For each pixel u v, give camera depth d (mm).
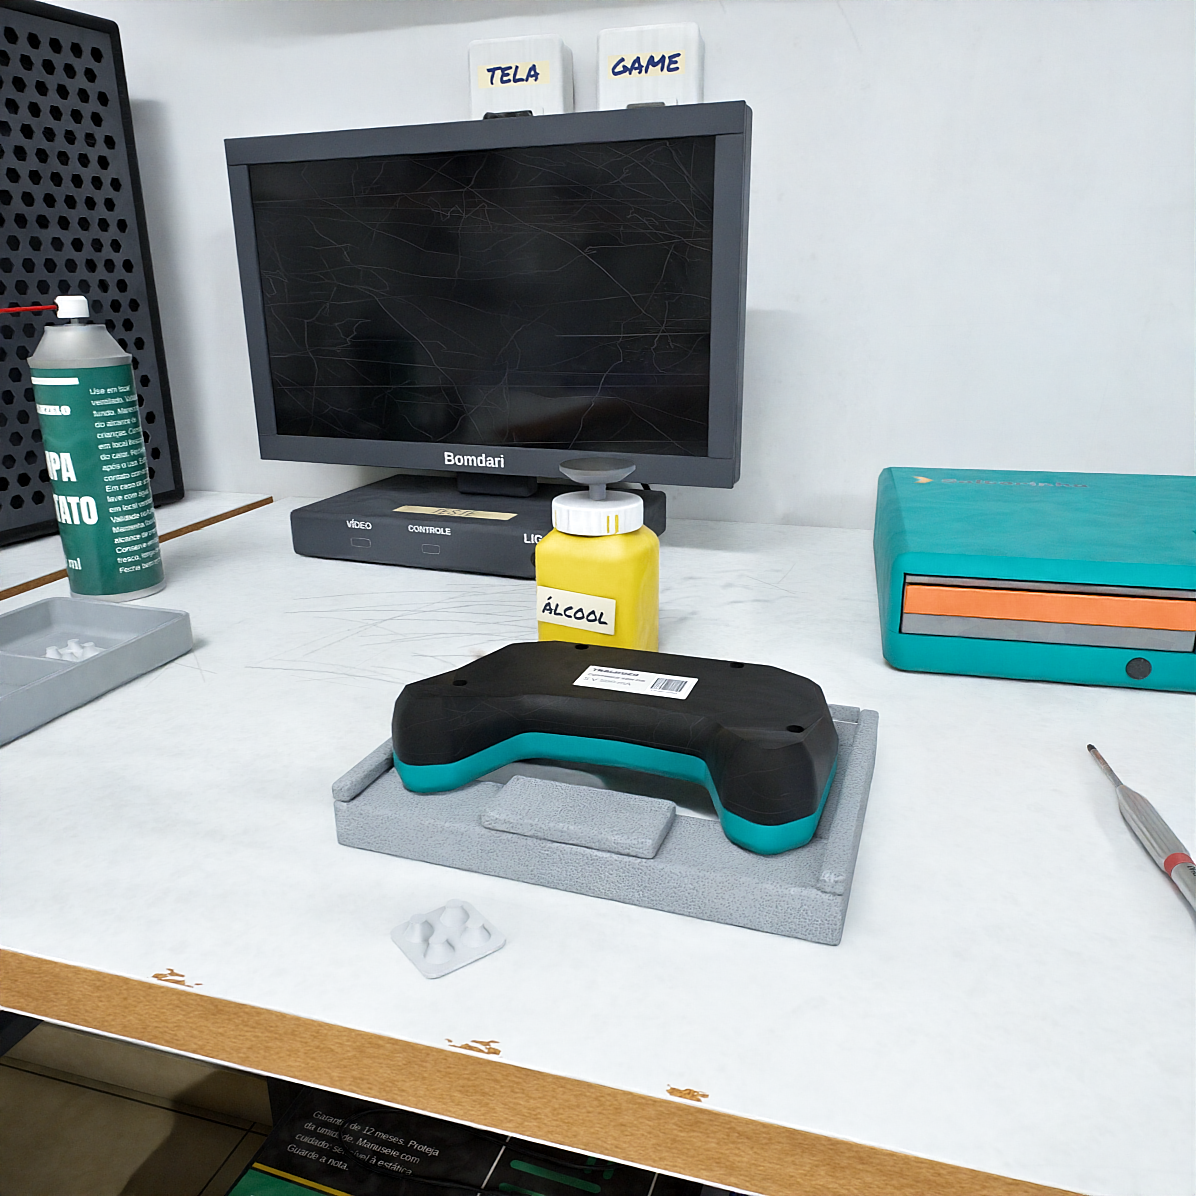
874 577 656
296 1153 833
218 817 372
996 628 477
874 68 686
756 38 702
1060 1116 236
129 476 611
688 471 658
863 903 316
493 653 409
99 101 784
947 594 475
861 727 382
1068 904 315
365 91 794
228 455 935
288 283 728
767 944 298
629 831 312
